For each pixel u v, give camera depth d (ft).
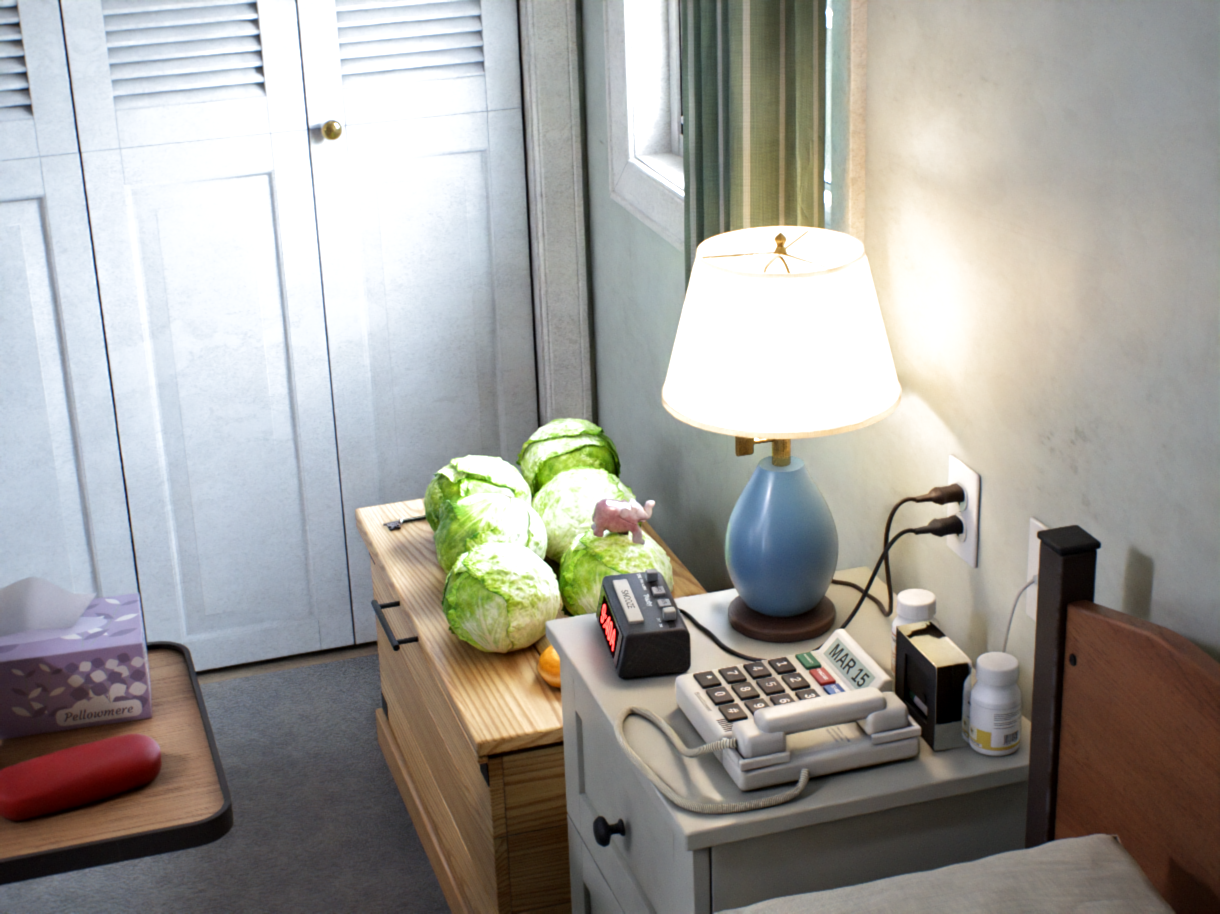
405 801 10.506
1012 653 7.382
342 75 11.233
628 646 7.490
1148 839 5.986
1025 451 7.057
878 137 7.837
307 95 11.152
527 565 8.922
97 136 10.886
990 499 7.370
